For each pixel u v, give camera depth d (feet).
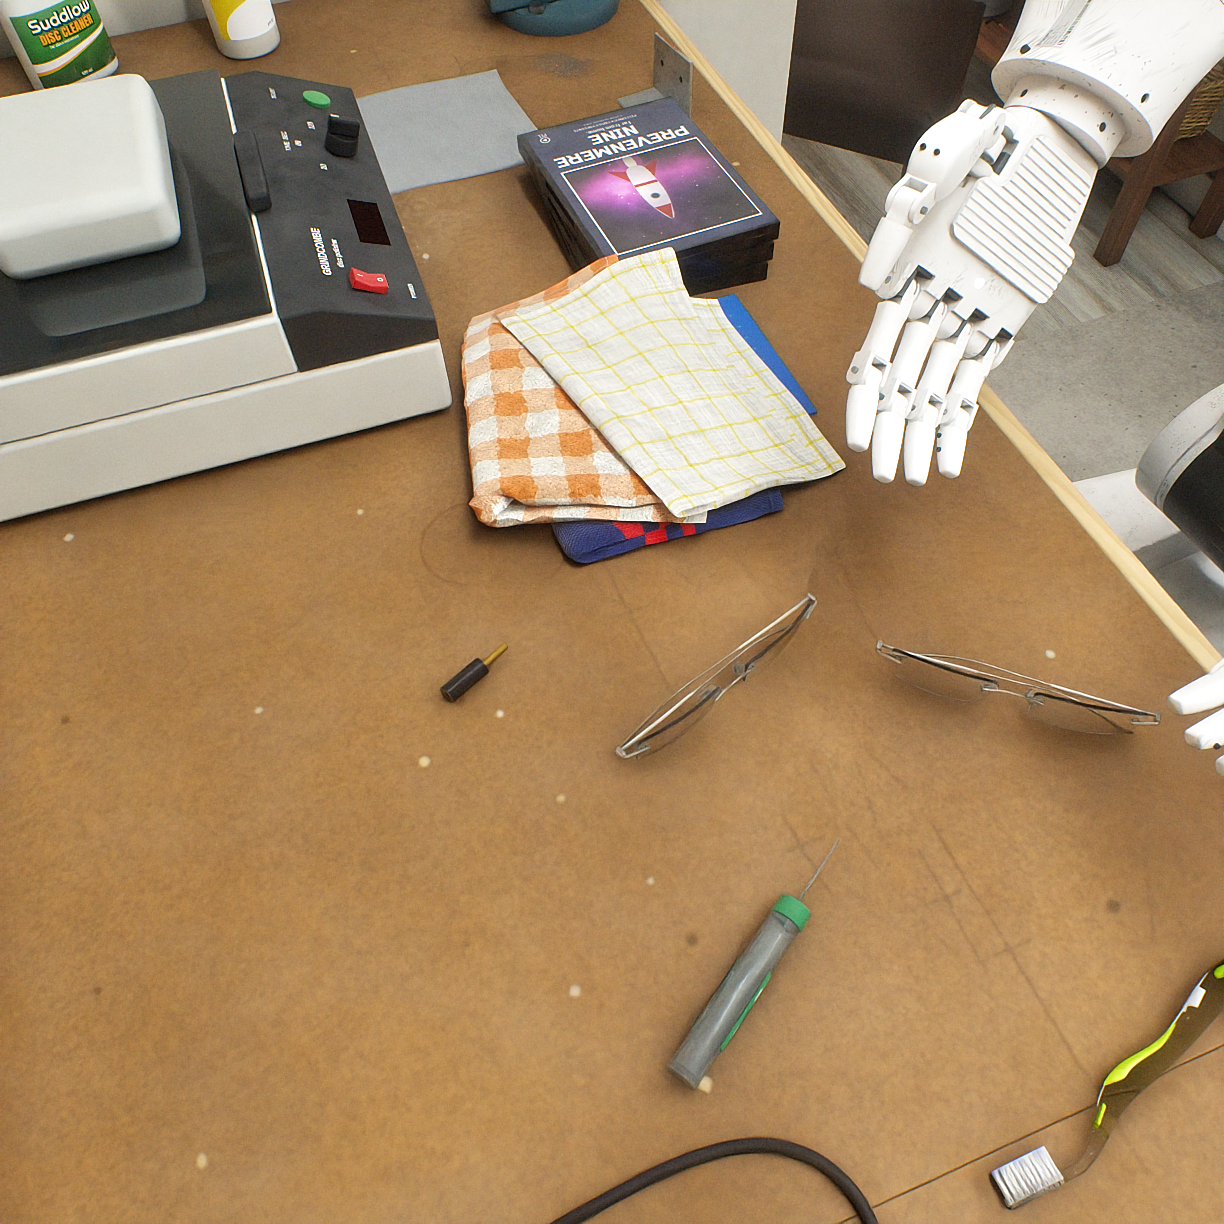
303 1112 1.449
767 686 1.827
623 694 1.826
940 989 1.520
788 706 1.802
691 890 1.617
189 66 3.158
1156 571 4.358
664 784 1.723
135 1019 1.529
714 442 2.063
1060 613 1.898
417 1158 1.411
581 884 1.628
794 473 2.059
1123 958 1.538
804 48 5.873
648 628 1.906
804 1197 1.371
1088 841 1.644
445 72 3.091
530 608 1.940
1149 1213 1.349
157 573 2.015
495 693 1.835
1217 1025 1.479
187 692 1.855
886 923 1.578
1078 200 1.529
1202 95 6.566
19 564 2.039
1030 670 1.830
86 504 2.126
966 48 6.003
